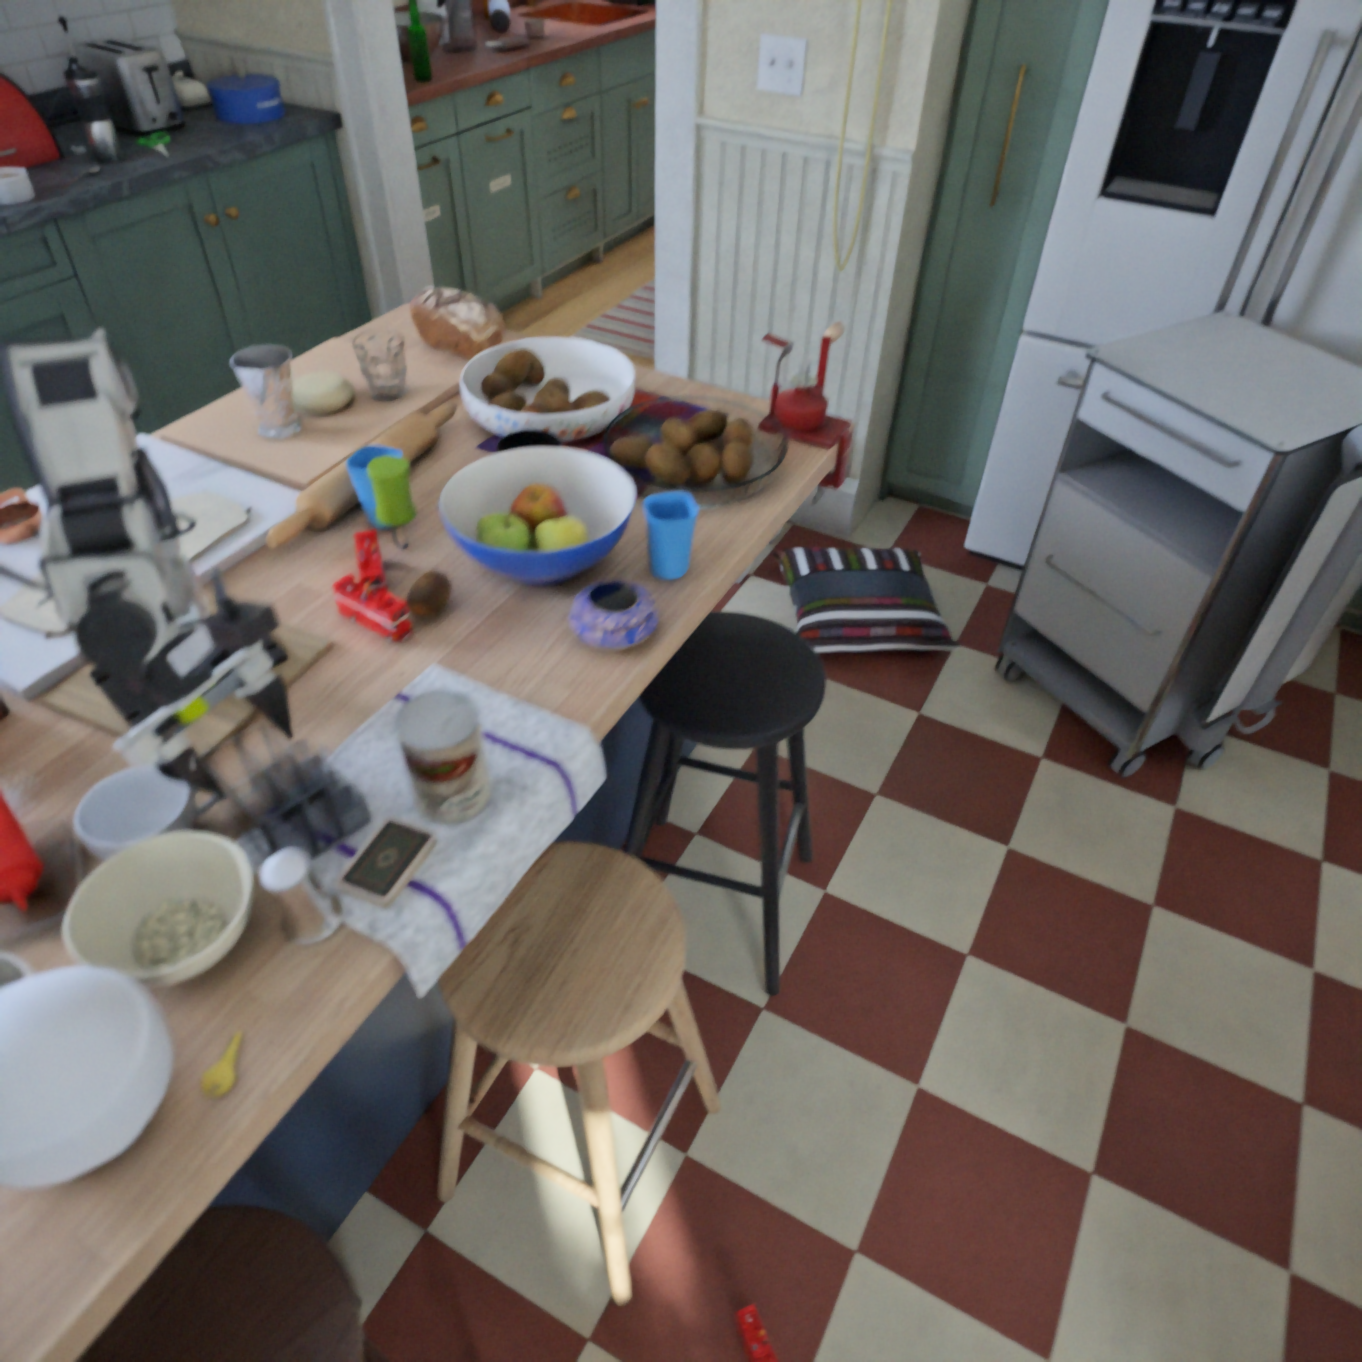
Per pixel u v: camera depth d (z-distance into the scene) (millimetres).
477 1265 1523
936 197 2528
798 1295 1502
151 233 2625
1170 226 2129
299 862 845
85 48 2676
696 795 2228
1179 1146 1679
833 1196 1608
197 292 2804
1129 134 2169
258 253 2936
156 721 881
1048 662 2415
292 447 1494
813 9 2195
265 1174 1311
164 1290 930
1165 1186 1631
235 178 2777
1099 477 2117
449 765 931
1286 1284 1528
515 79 3636
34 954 877
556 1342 1450
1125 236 2181
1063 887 2066
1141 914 2021
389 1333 1454
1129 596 2074
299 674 1147
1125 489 2083
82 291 2515
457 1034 1266
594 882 1281
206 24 3016
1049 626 2305
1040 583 2284
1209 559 1902
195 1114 777
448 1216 1572
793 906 2016
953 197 2489
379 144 2960
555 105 3886
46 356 887
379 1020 1440
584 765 1082
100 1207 726
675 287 2756
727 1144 1664
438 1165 1629
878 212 2384
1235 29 1925
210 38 3014
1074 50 2189
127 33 2949
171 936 874
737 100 2391
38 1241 708
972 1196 1612
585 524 1350
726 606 2733
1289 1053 1807
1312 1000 1887
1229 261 2115
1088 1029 1833
